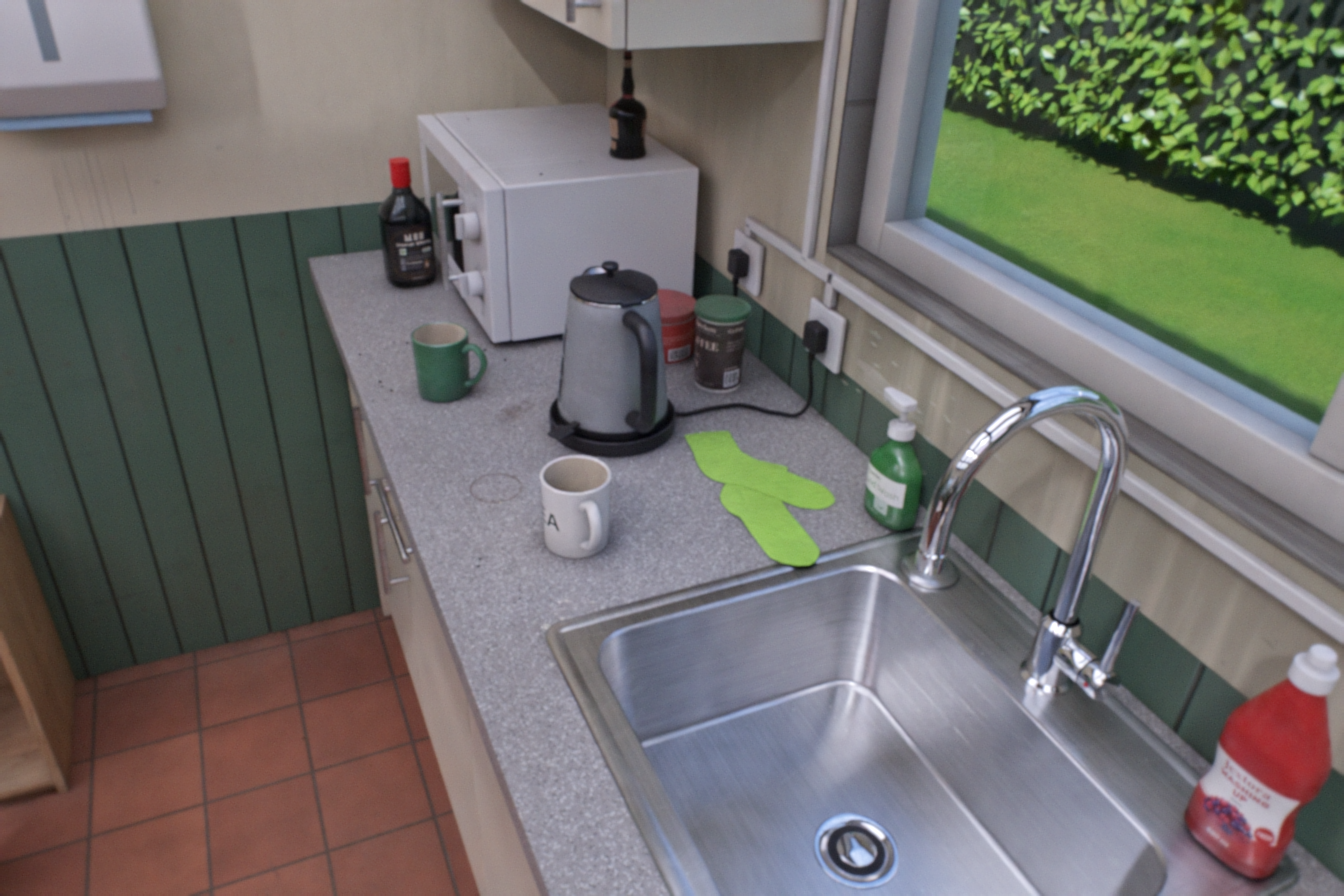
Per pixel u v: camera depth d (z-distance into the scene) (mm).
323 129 1856
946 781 1133
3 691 2111
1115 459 886
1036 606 1143
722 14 1226
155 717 2125
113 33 1539
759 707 1221
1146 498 950
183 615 2237
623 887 821
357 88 1846
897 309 1278
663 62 1771
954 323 1197
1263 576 851
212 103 1760
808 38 1289
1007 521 1161
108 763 2020
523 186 1514
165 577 2173
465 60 1900
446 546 1194
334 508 2261
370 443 1907
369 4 1785
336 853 1865
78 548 2060
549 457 1369
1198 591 933
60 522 2017
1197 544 924
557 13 1339
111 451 1989
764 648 1184
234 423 2065
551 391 1526
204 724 2114
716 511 1276
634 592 1136
